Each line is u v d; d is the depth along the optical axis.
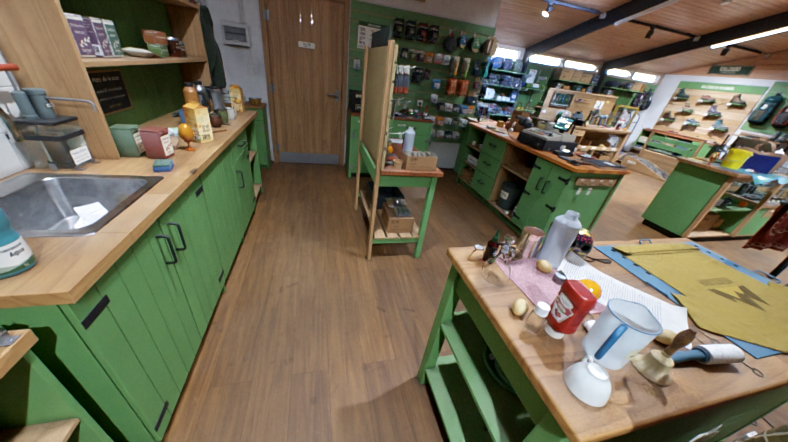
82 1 1.371
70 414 0.733
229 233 1.851
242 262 2.074
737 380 0.690
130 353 0.864
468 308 0.986
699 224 3.363
